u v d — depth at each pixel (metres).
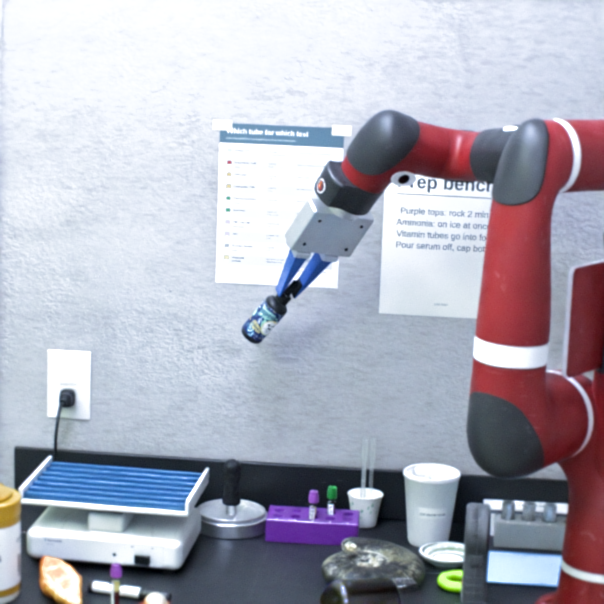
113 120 2.993
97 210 3.026
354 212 2.791
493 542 2.971
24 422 3.114
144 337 3.063
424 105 2.940
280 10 2.930
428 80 2.931
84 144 3.005
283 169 2.981
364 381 3.043
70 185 3.022
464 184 2.958
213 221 3.011
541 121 2.378
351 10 2.919
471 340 3.011
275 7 2.930
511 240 2.376
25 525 2.967
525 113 2.927
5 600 2.605
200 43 2.953
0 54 2.984
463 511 3.058
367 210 2.802
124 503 2.746
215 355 3.058
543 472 3.046
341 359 3.039
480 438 2.448
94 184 3.018
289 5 2.927
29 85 2.994
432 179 2.962
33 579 2.714
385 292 3.007
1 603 2.603
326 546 2.922
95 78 2.981
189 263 3.030
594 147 2.391
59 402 3.063
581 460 2.577
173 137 2.989
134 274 3.042
